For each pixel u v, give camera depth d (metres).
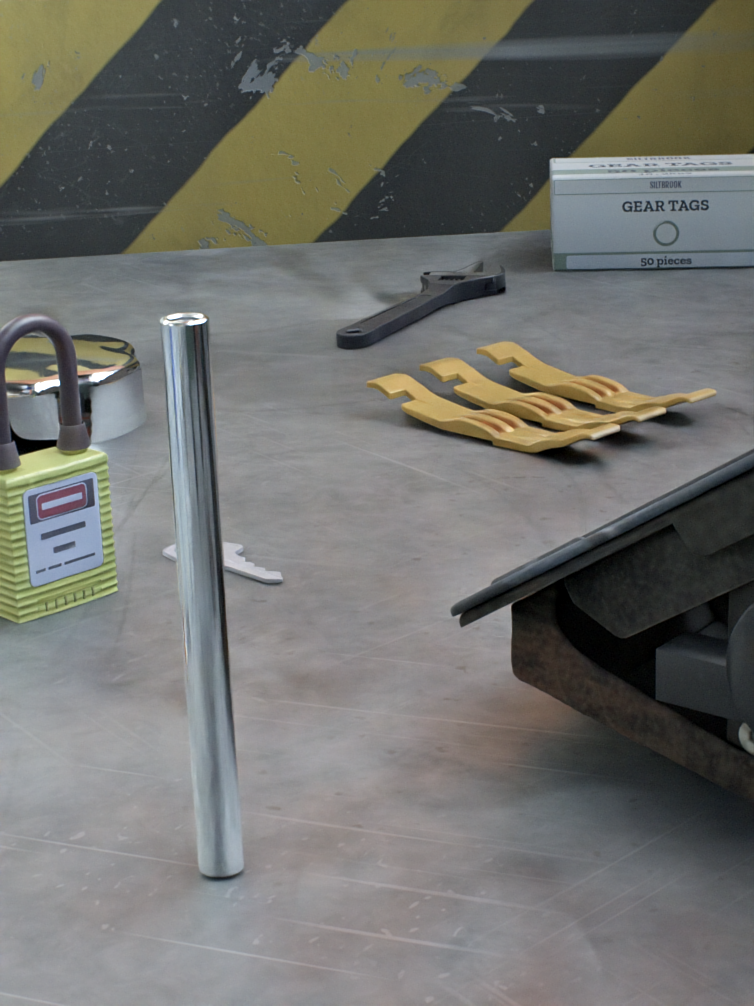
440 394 0.861
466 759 0.519
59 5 1.242
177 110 1.269
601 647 0.526
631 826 0.480
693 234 1.084
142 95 1.264
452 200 1.305
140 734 0.541
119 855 0.475
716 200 1.078
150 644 0.602
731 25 1.291
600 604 0.506
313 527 0.700
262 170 1.286
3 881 0.465
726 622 0.561
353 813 0.492
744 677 0.465
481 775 0.510
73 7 1.244
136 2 1.247
